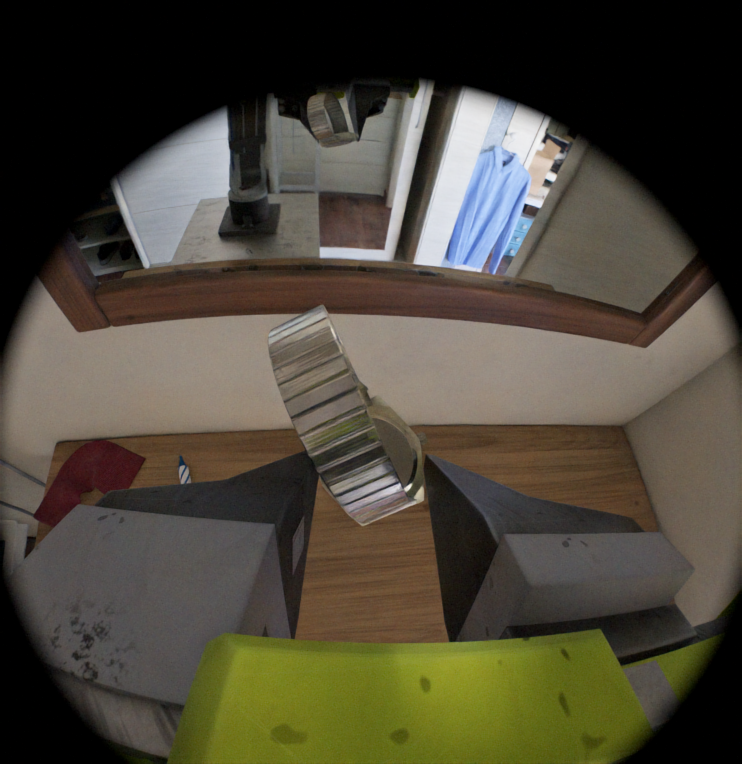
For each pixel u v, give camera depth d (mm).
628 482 507
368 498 78
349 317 277
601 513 62
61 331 221
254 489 62
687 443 425
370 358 333
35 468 458
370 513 85
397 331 299
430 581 398
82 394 309
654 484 496
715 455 374
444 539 82
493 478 468
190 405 370
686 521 428
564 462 500
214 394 357
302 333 70
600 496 486
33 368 249
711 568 373
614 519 60
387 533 414
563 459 502
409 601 385
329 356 66
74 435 385
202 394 354
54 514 343
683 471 435
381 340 309
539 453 498
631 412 511
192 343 277
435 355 338
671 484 459
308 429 66
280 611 53
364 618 370
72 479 368
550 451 504
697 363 366
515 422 512
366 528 413
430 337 311
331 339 67
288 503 57
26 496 582
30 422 331
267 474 73
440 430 487
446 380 384
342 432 67
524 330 308
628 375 396
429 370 363
